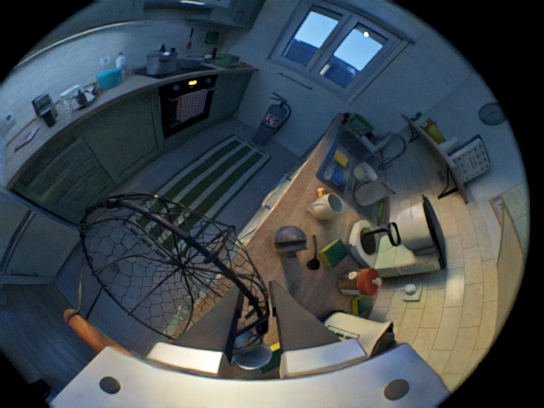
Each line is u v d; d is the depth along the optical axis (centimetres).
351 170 72.5
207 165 152.8
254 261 39.7
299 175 56.0
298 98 131.0
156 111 85.7
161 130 107.8
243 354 27.2
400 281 39.5
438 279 23.7
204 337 5.0
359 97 92.5
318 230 49.3
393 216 64.4
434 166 43.8
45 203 47.5
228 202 144.5
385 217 68.7
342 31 37.4
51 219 52.2
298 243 35.2
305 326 5.2
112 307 83.0
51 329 43.0
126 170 107.4
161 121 100.9
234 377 25.4
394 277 43.5
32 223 37.2
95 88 38.9
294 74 106.4
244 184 156.6
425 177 49.6
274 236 38.8
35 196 37.9
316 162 63.0
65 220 71.3
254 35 74.5
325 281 43.4
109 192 111.2
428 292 24.9
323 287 42.4
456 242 22.2
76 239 83.1
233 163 162.8
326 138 76.9
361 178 68.2
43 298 53.1
